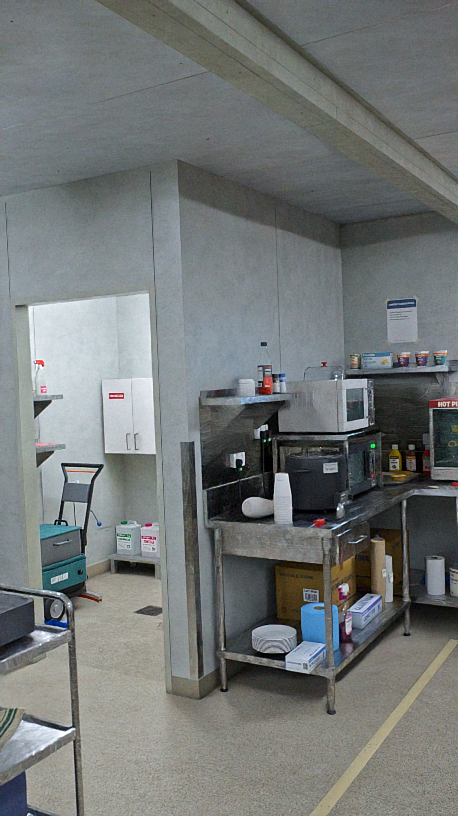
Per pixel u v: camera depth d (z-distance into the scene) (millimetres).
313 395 4314
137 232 3843
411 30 2387
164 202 3749
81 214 4022
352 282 5482
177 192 3707
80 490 5604
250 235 4331
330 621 3579
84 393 6221
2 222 4321
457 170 4115
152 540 6241
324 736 3383
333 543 3597
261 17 2256
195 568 3795
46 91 2775
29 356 4397
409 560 5212
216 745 3338
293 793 2931
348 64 2637
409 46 2506
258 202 4419
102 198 3945
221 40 2106
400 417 5356
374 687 3886
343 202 4793
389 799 2864
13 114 3000
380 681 3958
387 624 4255
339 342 5466
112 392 6282
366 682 3953
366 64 2642
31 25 2255
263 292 4461
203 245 3896
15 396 4343
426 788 2929
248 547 3816
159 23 1987
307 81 2579
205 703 3773
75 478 6117
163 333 3797
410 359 5298
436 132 3439
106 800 2931
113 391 6276
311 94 2610
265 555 3769
